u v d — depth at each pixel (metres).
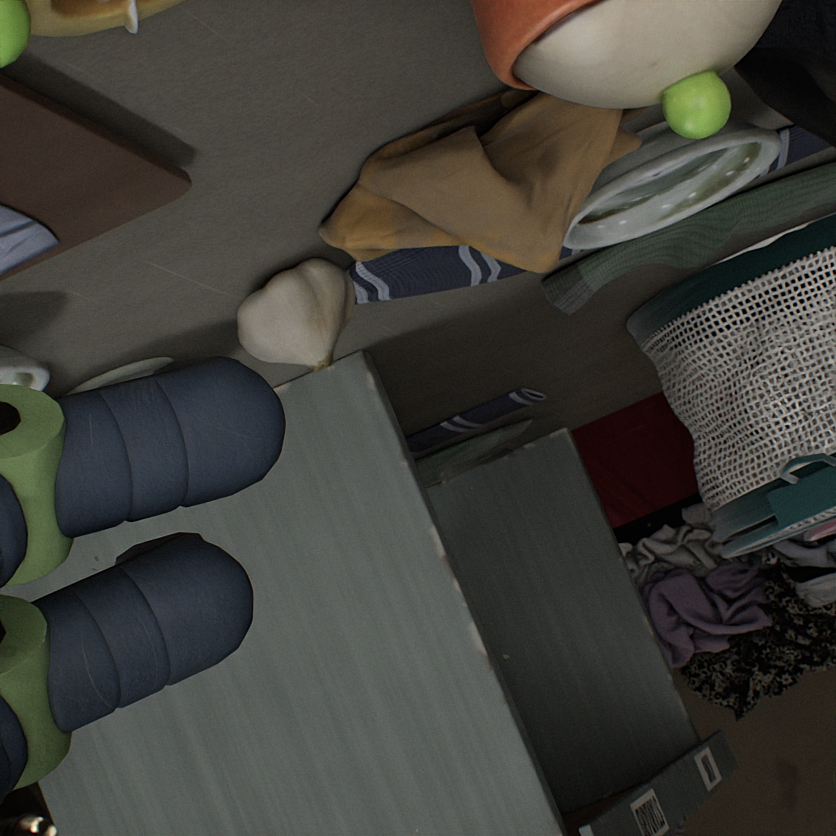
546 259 0.834
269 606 1.179
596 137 0.821
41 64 0.619
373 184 0.833
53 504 0.237
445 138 0.818
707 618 7.073
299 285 0.932
